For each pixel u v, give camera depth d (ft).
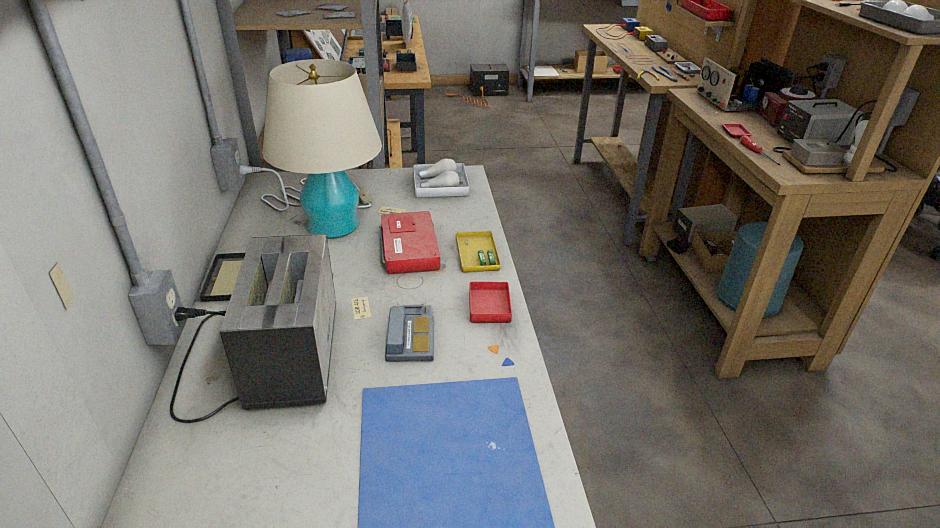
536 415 3.335
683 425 7.032
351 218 4.812
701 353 8.054
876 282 6.999
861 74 7.011
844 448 6.812
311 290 3.242
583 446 6.751
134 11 3.388
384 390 3.448
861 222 7.129
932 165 6.139
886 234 6.595
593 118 15.052
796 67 8.139
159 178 3.617
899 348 8.228
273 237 3.668
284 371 3.156
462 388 3.475
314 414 3.304
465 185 5.571
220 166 4.693
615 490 6.295
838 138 6.584
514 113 15.211
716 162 9.376
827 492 6.334
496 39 16.338
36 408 2.315
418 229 4.689
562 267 9.641
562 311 8.720
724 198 9.586
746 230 7.568
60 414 2.471
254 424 3.238
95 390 2.758
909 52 5.370
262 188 5.447
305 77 4.533
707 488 6.341
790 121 6.877
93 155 2.752
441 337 3.847
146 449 3.089
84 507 2.613
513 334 3.887
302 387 3.239
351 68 4.381
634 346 8.138
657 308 8.829
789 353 7.550
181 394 3.401
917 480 6.483
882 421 7.152
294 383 3.215
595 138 12.519
